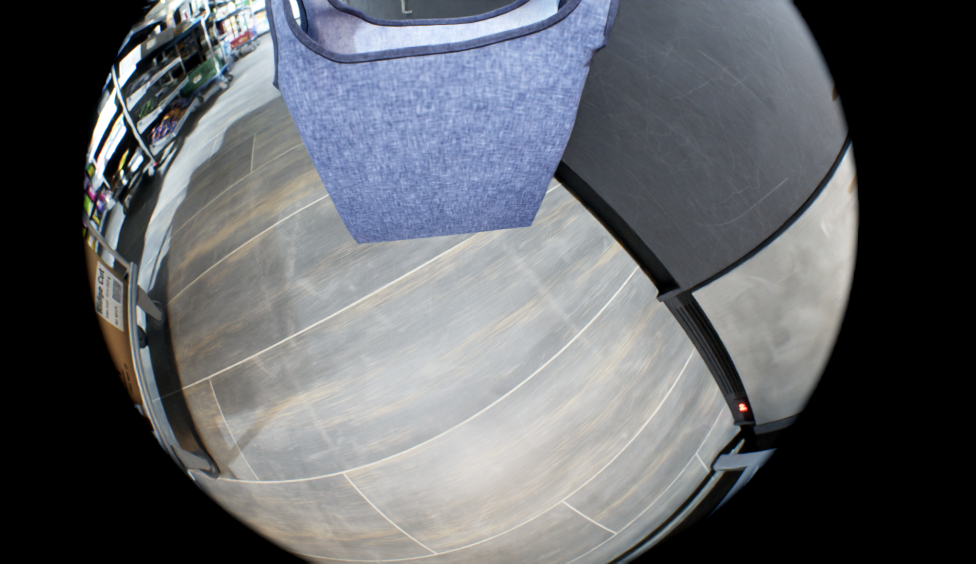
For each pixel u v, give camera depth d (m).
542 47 0.229
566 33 0.213
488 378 0.366
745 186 0.190
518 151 0.351
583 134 0.442
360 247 0.494
